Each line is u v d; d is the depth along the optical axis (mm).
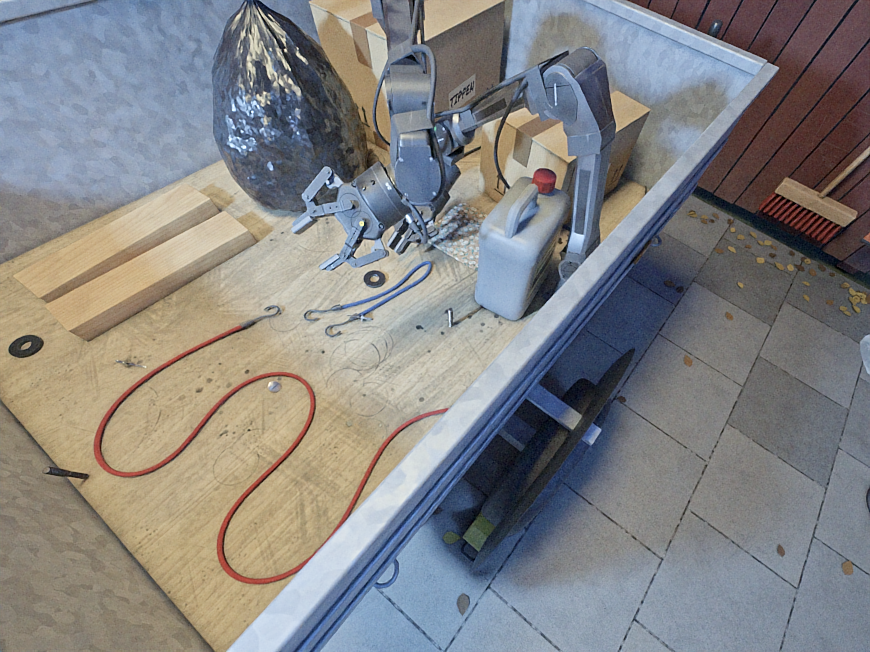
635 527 1077
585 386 790
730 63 721
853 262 1611
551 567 1007
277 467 583
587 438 645
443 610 937
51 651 333
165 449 579
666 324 1437
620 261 570
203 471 570
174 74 735
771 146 1503
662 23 742
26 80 599
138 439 582
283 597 244
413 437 627
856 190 1436
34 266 662
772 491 1169
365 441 616
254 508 553
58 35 598
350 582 348
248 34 612
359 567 337
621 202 968
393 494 280
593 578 1005
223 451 586
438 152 410
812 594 1041
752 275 1610
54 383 608
